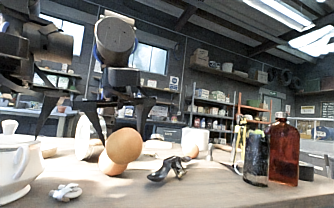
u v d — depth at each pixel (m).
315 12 2.676
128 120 2.343
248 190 0.350
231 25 3.361
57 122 2.541
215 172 0.452
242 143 0.631
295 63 5.101
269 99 4.557
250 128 4.225
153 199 0.265
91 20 2.782
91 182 0.301
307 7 2.589
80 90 2.682
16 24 0.236
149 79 2.972
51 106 0.250
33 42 0.246
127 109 2.586
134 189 0.293
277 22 3.233
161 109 3.233
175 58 3.384
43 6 2.514
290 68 4.990
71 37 0.285
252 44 4.217
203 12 3.085
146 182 0.330
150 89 3.114
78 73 2.683
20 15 0.252
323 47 4.016
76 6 2.697
